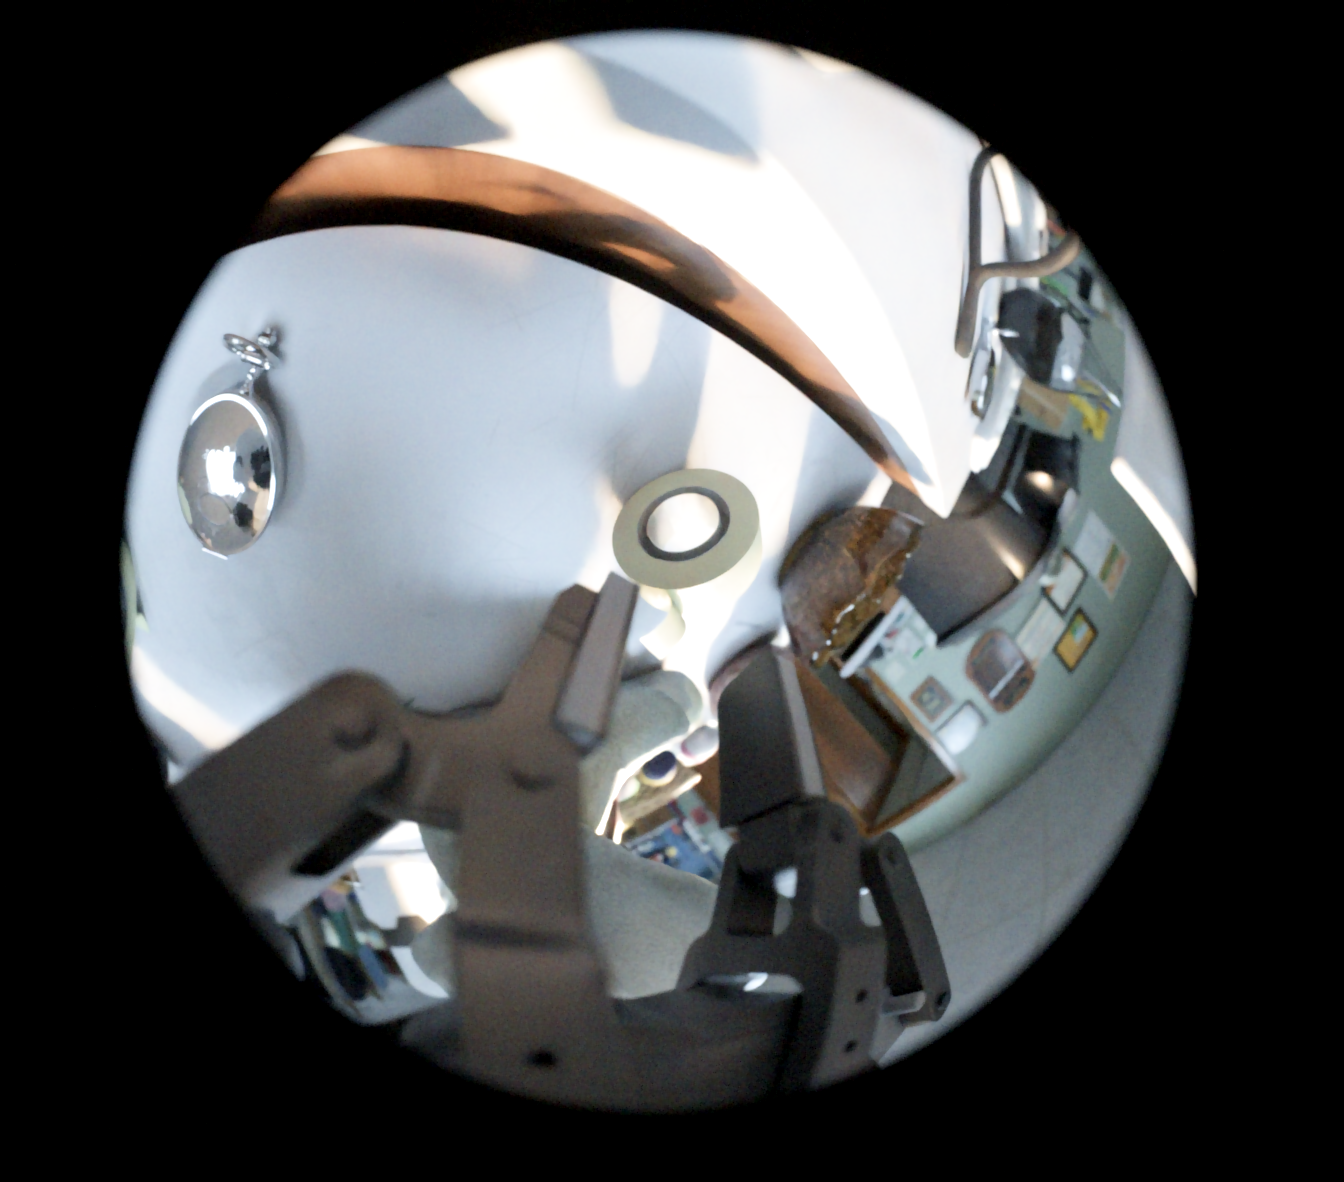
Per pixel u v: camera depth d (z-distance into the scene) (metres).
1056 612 0.855
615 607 0.057
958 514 0.560
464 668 0.141
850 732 2.605
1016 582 0.435
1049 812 0.431
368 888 0.191
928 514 0.661
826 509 0.249
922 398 0.080
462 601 0.119
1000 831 0.709
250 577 0.051
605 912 0.061
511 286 0.062
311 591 0.073
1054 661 0.838
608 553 0.150
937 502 0.264
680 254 0.063
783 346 0.115
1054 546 0.332
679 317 0.094
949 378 0.086
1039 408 0.626
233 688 0.052
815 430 0.176
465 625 0.127
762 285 0.065
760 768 0.056
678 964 0.052
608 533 0.142
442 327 0.059
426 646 0.120
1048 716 0.809
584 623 0.056
